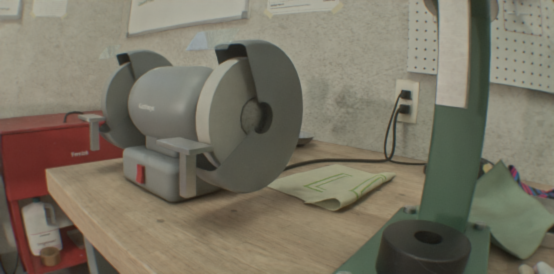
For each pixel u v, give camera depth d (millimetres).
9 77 1265
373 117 908
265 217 416
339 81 963
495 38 641
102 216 362
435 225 258
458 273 202
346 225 402
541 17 544
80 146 1247
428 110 805
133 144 565
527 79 600
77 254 1343
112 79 524
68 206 420
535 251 291
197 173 383
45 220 1262
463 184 293
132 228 345
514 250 302
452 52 202
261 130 423
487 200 475
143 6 1579
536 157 618
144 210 400
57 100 1532
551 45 540
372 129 913
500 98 673
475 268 233
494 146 695
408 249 217
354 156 820
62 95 1553
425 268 201
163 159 449
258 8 1121
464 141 289
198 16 1304
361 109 929
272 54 398
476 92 276
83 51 1608
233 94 377
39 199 1267
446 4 198
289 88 437
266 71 394
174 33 1434
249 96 400
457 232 241
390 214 441
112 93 529
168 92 424
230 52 412
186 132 423
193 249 318
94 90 1715
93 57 1668
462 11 192
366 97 915
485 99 272
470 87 280
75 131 1218
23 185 1038
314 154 814
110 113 533
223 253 316
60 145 1168
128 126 551
